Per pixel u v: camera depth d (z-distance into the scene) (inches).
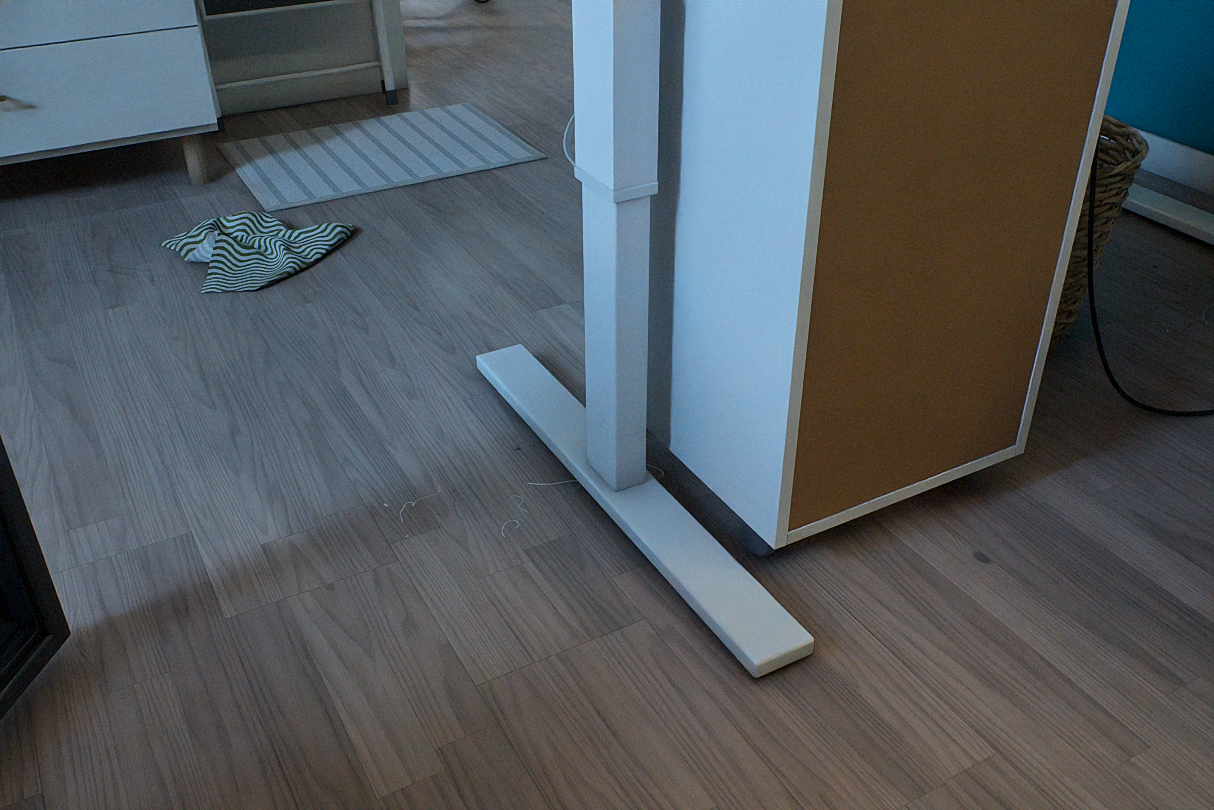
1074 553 49.92
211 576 48.79
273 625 46.24
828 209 38.95
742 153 40.85
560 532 51.25
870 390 44.72
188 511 52.63
